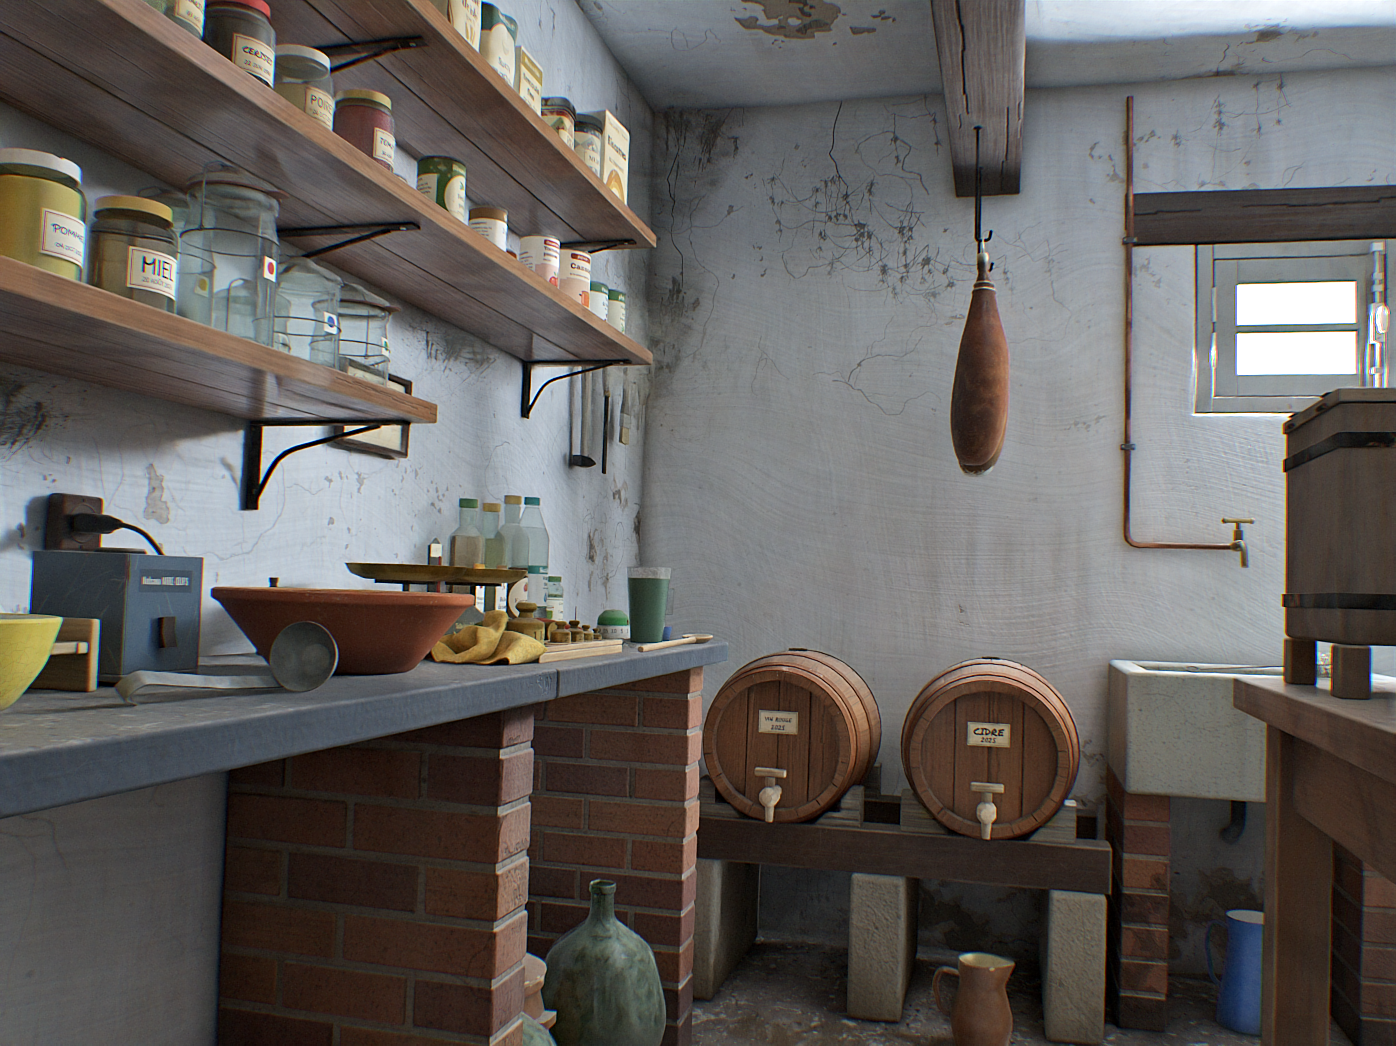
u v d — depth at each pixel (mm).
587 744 2433
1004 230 3195
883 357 3259
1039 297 3160
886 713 3201
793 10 2819
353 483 1900
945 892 3132
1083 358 3122
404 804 1526
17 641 721
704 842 2740
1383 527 1285
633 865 2389
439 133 1947
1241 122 3058
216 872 1583
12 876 1249
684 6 2815
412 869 1514
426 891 1508
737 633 3316
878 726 2898
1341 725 1113
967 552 3171
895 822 3023
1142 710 2565
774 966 2968
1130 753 2567
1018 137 2800
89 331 1048
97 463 1358
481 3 1887
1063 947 2502
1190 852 2984
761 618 3302
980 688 2559
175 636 1149
